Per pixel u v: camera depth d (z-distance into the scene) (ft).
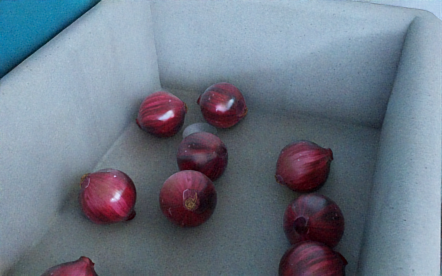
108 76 2.297
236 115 2.464
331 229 1.817
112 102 2.388
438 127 1.559
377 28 2.188
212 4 2.405
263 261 1.931
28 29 2.003
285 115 2.673
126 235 2.042
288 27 2.341
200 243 2.004
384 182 1.543
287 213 1.901
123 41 2.362
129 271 1.903
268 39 2.425
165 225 2.081
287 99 2.630
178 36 2.608
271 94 2.646
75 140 2.145
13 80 1.754
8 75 1.781
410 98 1.654
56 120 1.978
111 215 1.952
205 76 2.726
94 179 1.966
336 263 1.668
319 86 2.503
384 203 1.377
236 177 2.302
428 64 1.802
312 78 2.485
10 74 1.786
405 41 2.126
